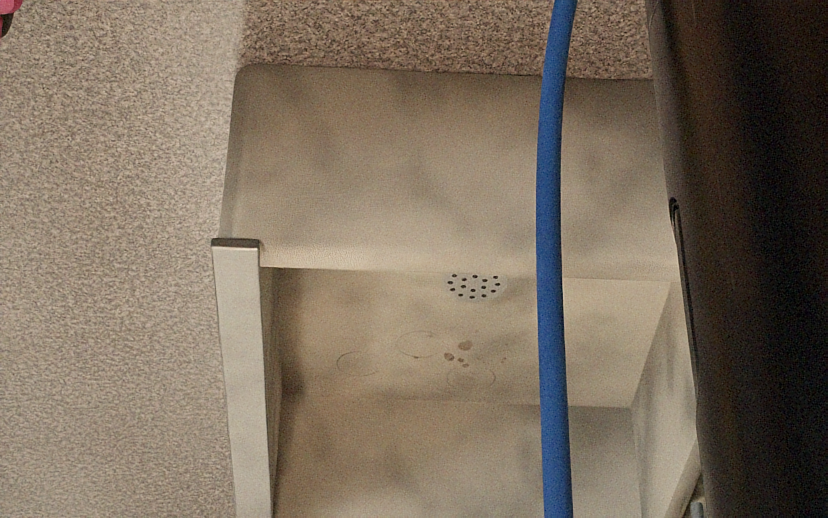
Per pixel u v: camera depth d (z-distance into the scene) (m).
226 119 1.793
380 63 1.714
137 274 2.050
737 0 0.243
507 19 1.658
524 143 1.663
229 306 1.635
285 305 2.021
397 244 1.568
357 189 1.609
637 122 1.691
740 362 0.209
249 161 1.624
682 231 0.236
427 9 1.646
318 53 1.702
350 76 1.710
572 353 2.113
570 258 1.577
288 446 2.158
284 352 2.115
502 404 2.221
